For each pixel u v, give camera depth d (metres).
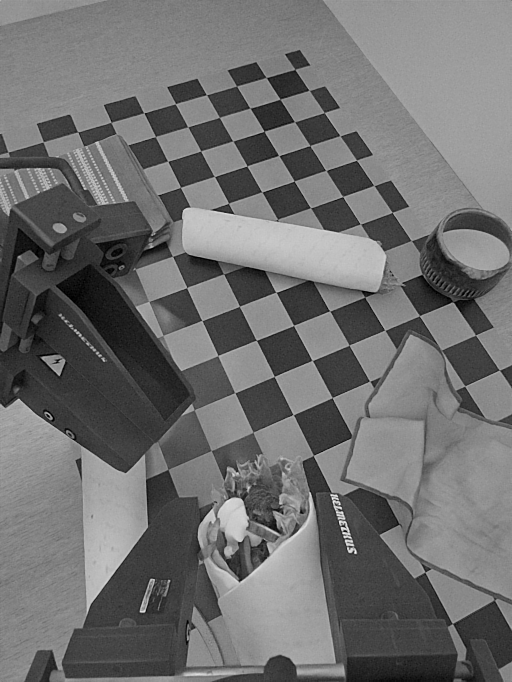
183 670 0.168
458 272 0.529
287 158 0.648
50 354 0.258
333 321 0.557
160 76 0.700
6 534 0.459
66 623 0.432
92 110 0.669
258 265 0.553
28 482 0.478
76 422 0.253
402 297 0.572
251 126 0.668
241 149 0.651
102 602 0.188
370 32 0.701
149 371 0.234
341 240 0.536
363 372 0.534
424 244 0.573
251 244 0.538
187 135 0.658
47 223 0.184
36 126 0.655
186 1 0.767
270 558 0.213
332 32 0.750
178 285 0.568
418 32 0.618
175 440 0.498
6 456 0.486
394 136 0.671
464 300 0.573
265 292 0.568
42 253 0.216
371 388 0.527
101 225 0.265
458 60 0.576
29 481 0.478
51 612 0.435
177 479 0.483
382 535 0.469
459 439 0.487
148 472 0.484
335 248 0.532
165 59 0.714
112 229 0.268
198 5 0.764
